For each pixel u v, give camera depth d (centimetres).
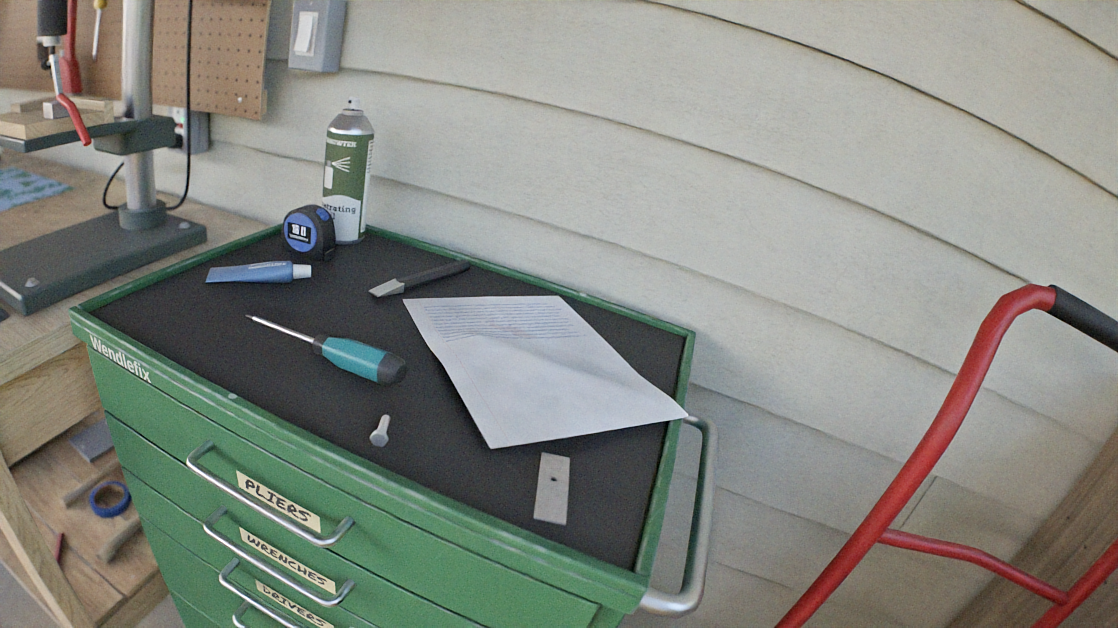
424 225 83.4
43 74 92.5
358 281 65.4
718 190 65.8
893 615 83.2
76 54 86.0
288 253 68.8
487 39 66.6
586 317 69.1
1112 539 48.2
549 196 73.9
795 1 51.3
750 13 53.8
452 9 66.3
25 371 49.4
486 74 68.7
